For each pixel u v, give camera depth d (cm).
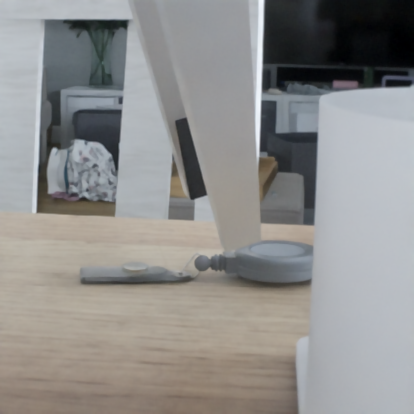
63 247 38.1
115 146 529.7
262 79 617.5
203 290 32.1
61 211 423.1
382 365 15.3
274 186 243.2
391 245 15.0
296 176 262.1
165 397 22.7
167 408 22.0
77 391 23.0
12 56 59.6
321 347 17.5
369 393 15.7
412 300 14.6
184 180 33.7
